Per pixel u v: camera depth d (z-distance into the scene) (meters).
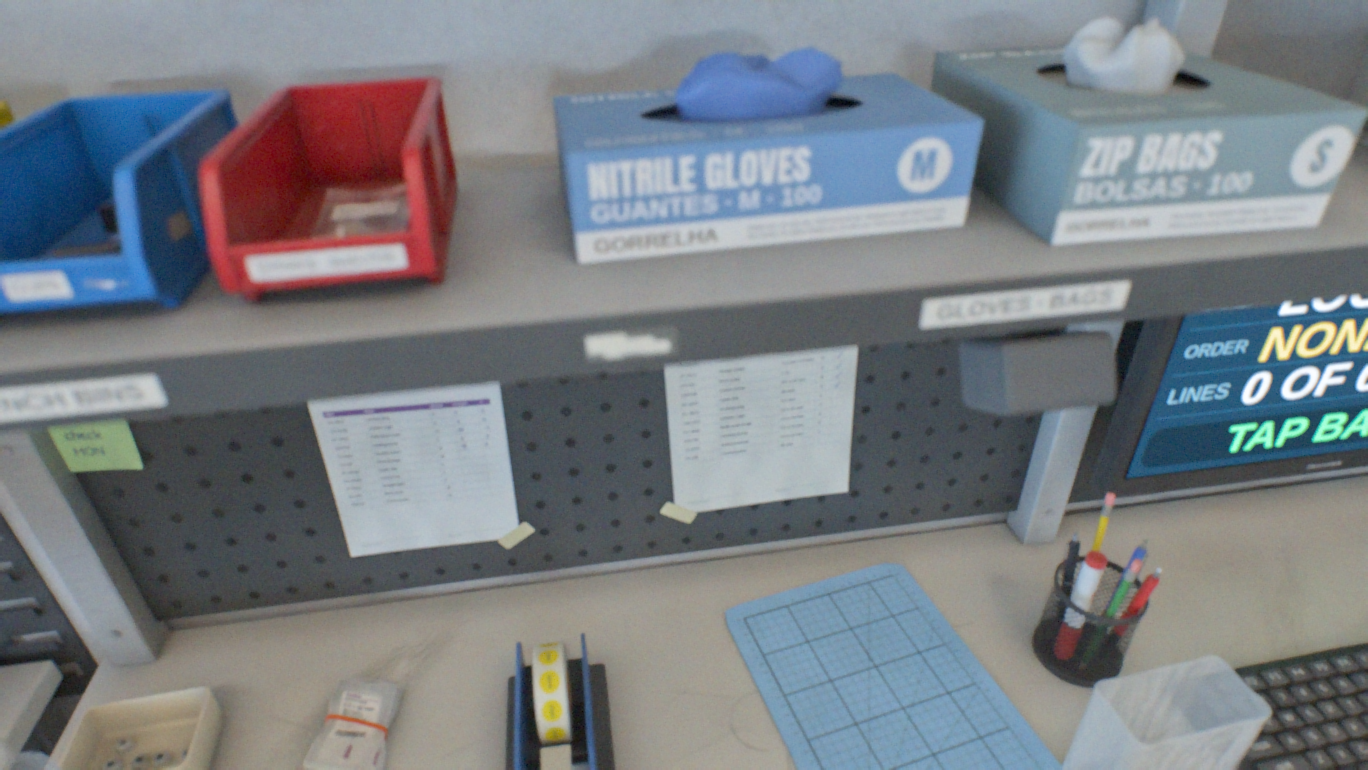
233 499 0.772
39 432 0.690
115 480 0.741
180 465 0.743
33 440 0.681
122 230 0.390
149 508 0.763
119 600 0.782
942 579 0.903
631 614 0.871
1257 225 0.480
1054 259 0.456
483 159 0.658
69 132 0.507
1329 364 0.783
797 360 0.784
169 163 0.442
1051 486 0.896
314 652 0.838
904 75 0.675
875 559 0.931
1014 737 0.737
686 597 0.890
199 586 0.822
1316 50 0.719
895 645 0.826
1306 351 0.769
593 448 0.805
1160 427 0.794
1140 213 0.467
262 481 0.766
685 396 0.787
